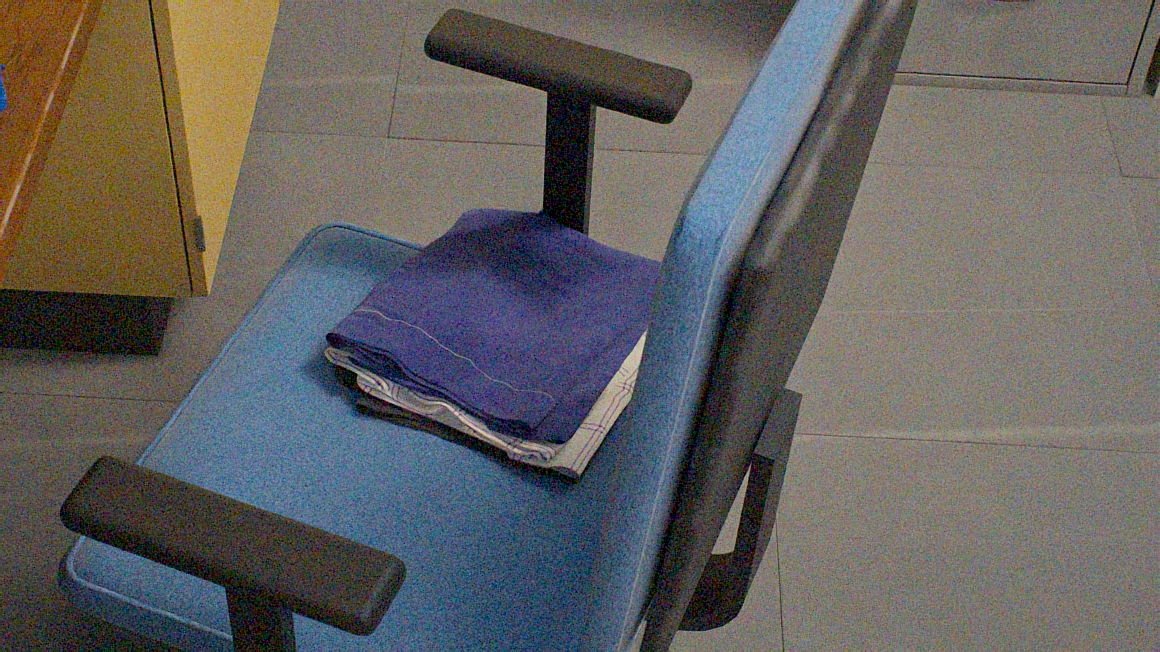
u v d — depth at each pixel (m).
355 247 1.696
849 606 2.006
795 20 1.098
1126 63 2.615
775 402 1.412
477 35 1.582
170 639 1.420
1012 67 2.625
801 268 1.162
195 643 1.410
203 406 1.557
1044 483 2.141
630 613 1.231
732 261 1.005
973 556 2.061
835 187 1.187
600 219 2.426
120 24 1.876
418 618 1.406
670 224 2.425
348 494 1.486
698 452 1.100
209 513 1.208
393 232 2.391
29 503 2.056
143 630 1.426
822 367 2.255
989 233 2.439
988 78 2.641
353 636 1.393
